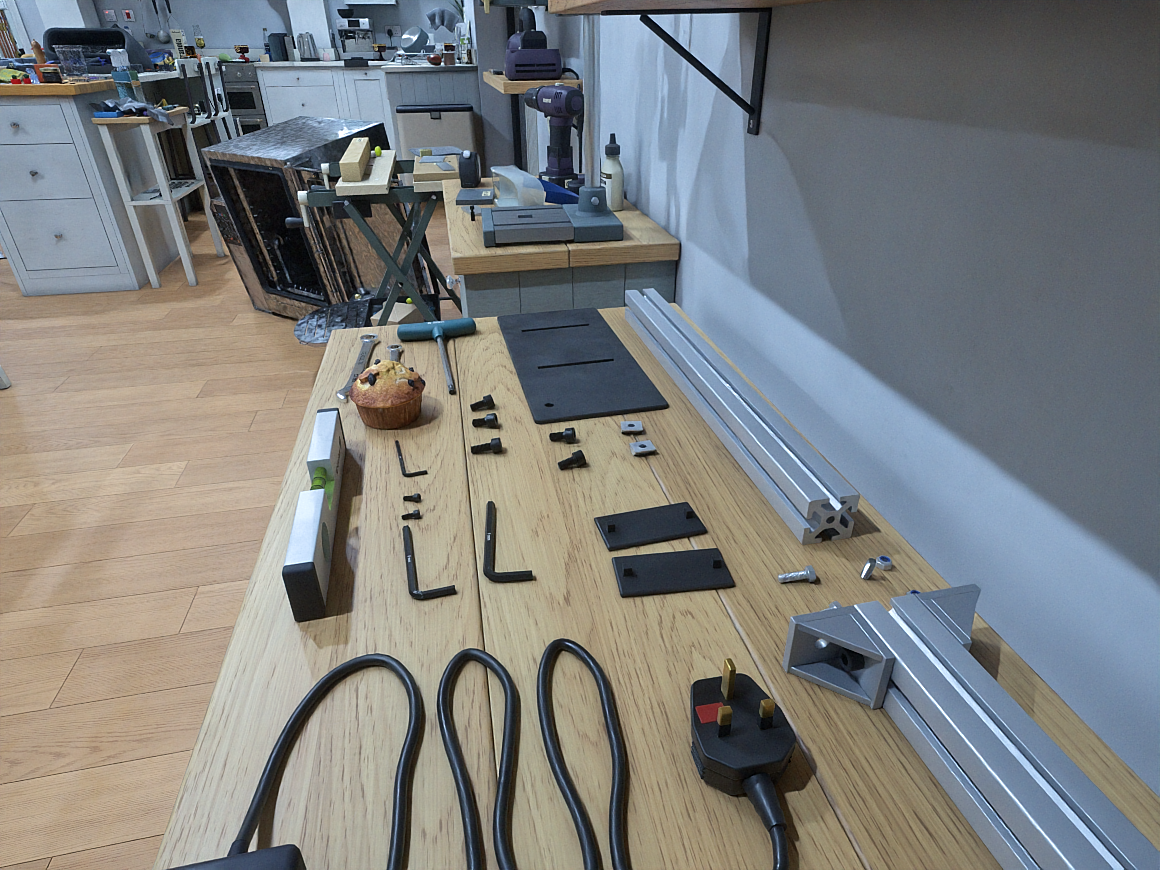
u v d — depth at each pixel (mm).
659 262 1093
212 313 3192
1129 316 378
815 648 408
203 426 2246
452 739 371
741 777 337
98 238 3370
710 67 894
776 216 758
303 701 393
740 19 797
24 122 3104
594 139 1064
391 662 417
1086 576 422
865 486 642
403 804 340
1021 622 476
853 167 609
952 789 342
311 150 2553
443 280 2357
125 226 3442
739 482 591
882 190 573
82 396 2451
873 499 632
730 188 870
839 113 622
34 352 2808
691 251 1032
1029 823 297
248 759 370
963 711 342
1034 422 446
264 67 6213
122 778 1175
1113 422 393
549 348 844
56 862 1060
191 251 4025
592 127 1055
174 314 3186
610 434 667
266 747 376
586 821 331
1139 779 355
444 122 4847
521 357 821
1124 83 369
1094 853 284
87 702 1311
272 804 348
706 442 651
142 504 1869
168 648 1422
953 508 529
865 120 586
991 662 419
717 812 341
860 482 650
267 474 1988
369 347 853
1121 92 371
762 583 481
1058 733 377
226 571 1625
